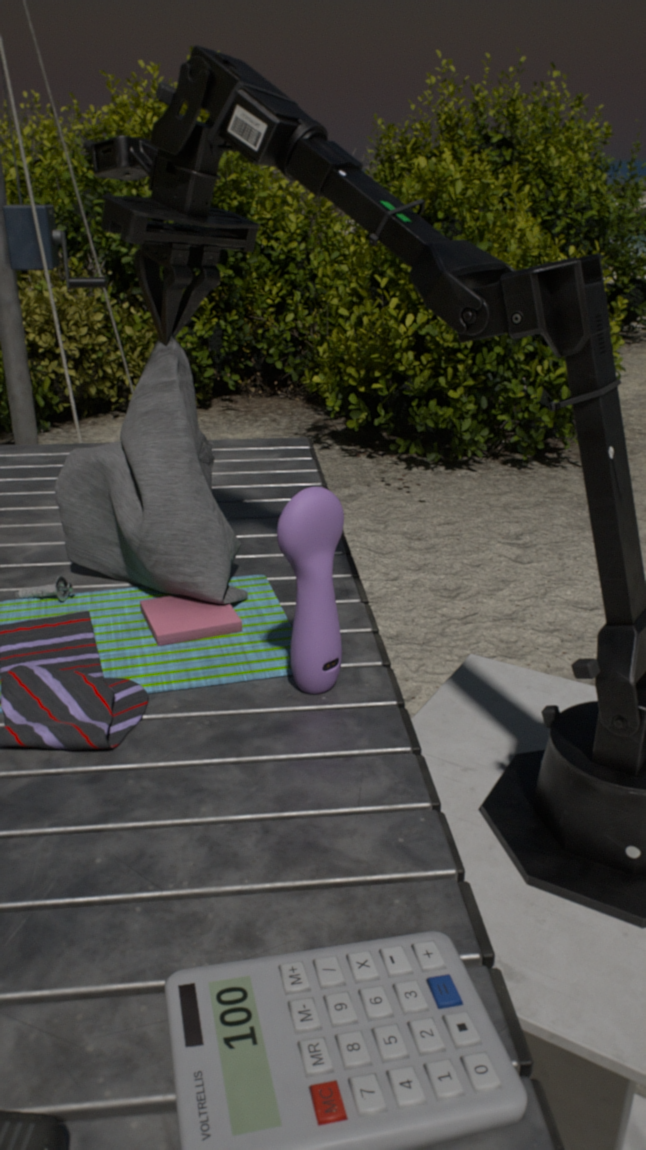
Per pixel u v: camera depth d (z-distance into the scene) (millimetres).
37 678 674
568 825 672
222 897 493
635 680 621
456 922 476
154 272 771
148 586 860
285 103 672
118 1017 421
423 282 616
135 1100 383
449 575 2751
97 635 778
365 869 513
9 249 2033
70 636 768
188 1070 374
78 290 4351
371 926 473
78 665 723
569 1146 806
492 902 645
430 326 3661
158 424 802
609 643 637
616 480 616
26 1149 335
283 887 503
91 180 5117
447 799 754
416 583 2695
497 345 3696
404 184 3895
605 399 603
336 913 482
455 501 3405
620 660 628
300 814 561
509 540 3026
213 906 486
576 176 6071
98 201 4748
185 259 748
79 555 883
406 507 3340
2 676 708
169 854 525
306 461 1284
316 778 593
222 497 1133
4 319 2117
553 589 2655
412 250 635
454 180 3839
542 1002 566
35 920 477
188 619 784
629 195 6362
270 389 5074
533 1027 554
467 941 464
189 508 793
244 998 409
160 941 464
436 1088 370
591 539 3035
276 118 636
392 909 484
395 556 2893
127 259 4534
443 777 782
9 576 902
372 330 3688
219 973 422
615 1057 530
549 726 723
